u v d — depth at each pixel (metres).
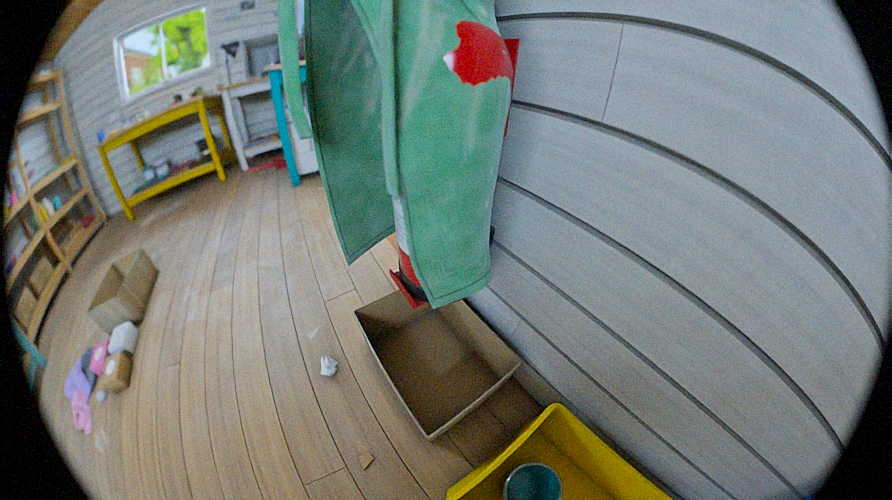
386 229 0.431
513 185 0.340
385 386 0.492
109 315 0.262
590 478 0.294
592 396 0.318
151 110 0.925
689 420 0.163
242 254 0.798
